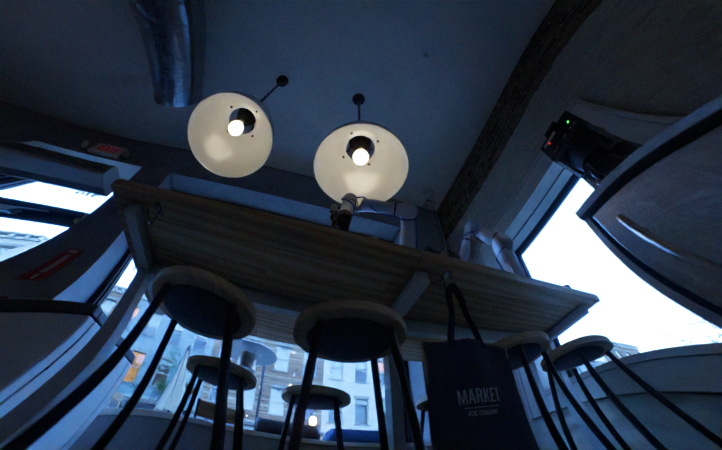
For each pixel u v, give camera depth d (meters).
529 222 2.293
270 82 2.703
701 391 1.023
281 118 2.993
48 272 1.631
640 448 1.129
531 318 1.350
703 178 0.532
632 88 1.436
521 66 2.402
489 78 2.620
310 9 2.202
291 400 1.153
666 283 0.541
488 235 1.585
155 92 2.224
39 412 0.645
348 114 2.984
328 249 1.000
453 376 0.759
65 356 0.928
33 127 2.604
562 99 1.862
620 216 0.587
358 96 2.824
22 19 2.330
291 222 0.951
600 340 0.962
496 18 2.210
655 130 1.279
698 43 1.307
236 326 0.787
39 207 2.189
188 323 0.795
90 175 2.055
